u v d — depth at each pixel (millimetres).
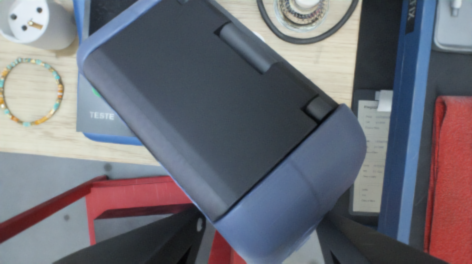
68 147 354
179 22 98
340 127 85
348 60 344
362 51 717
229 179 81
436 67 401
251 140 84
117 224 1022
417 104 369
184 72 92
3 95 353
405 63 395
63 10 322
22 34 309
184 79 91
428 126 405
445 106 395
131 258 88
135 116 89
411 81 376
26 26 314
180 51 95
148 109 89
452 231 396
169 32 97
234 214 79
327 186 86
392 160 406
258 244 81
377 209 729
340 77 345
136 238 101
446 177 393
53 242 1287
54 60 350
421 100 369
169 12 100
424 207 409
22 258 1292
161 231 108
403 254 92
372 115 720
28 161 1274
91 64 96
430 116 404
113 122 315
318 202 87
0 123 355
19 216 793
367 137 722
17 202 1282
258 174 81
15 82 352
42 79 351
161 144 86
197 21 98
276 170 81
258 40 98
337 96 346
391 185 403
